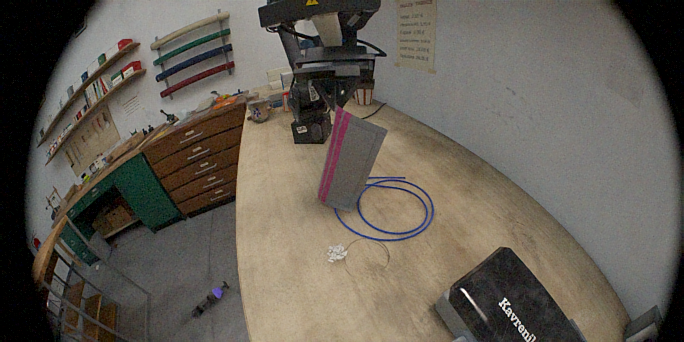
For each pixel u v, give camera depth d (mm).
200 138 1179
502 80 338
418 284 255
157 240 1353
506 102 358
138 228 1463
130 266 1087
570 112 213
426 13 411
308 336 208
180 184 1290
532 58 236
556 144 275
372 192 396
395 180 417
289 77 892
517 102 330
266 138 624
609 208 174
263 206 379
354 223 341
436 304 217
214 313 950
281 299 244
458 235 310
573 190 261
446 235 312
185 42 989
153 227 1393
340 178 320
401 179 424
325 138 560
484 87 396
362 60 214
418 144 541
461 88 467
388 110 768
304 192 405
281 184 428
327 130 567
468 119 495
